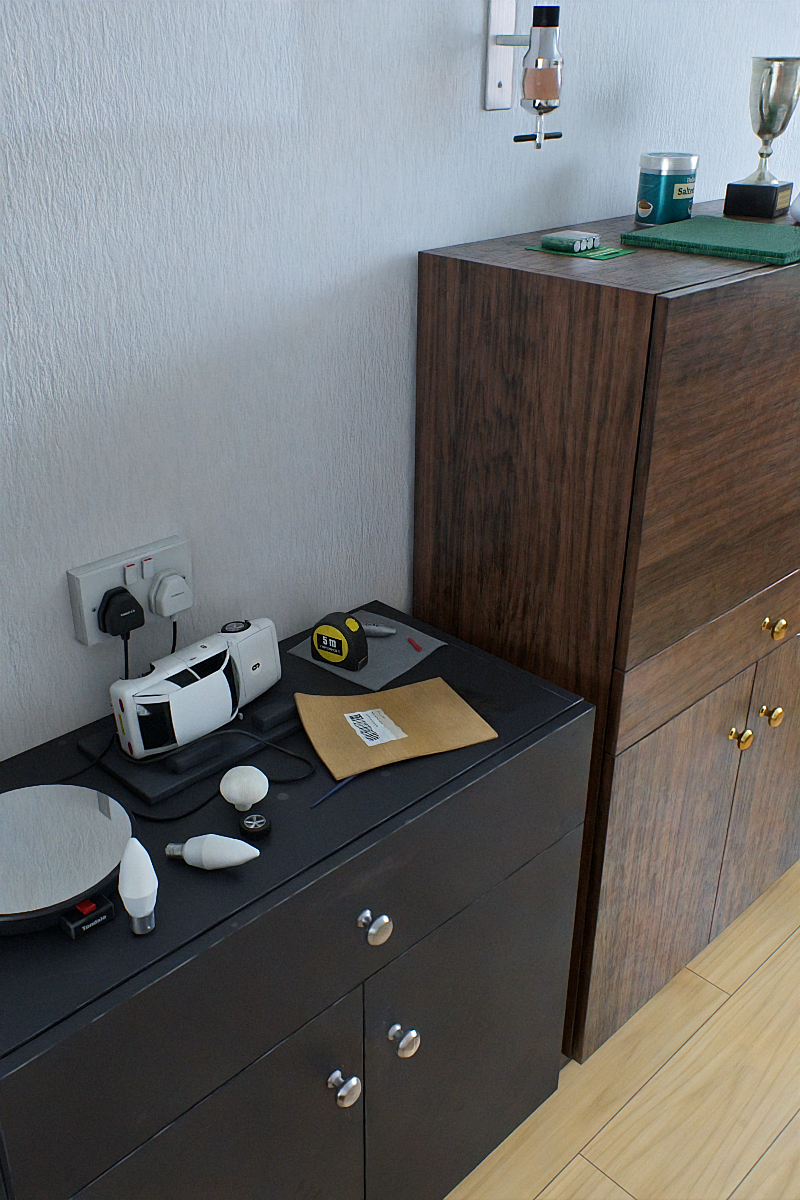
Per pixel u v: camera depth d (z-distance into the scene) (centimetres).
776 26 188.5
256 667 133.5
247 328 131.7
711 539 147.0
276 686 139.9
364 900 117.1
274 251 130.8
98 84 109.7
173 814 118.8
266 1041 113.0
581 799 144.5
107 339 119.3
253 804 120.4
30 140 106.8
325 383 143.3
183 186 119.7
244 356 132.8
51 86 106.6
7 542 118.8
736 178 195.4
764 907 216.7
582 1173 166.3
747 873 199.9
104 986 97.6
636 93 168.4
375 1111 133.2
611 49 161.1
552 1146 170.2
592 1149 169.8
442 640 153.3
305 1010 116.1
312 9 123.9
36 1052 91.7
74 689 131.3
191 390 129.0
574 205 166.8
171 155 117.6
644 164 161.2
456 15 138.7
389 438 155.1
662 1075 181.8
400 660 148.1
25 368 113.8
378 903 119.2
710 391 133.8
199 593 140.0
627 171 173.1
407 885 122.0
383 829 117.1
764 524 156.9
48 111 107.1
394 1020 129.4
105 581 125.9
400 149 139.3
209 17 115.6
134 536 130.1
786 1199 163.4
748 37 183.9
